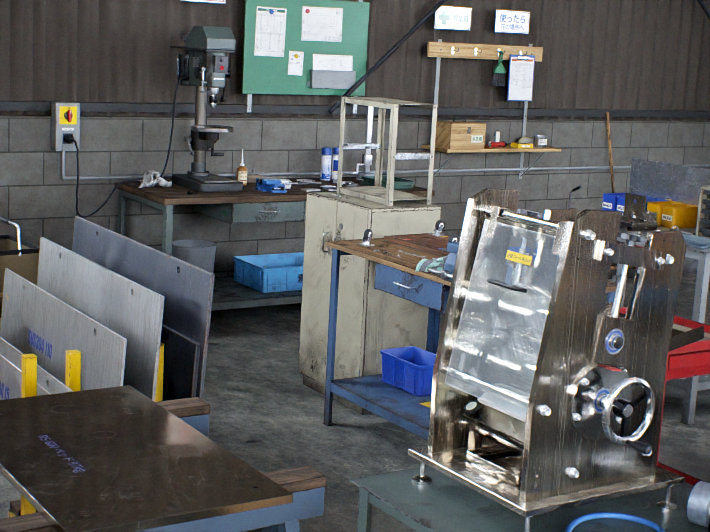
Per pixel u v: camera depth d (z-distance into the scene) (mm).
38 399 3779
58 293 5241
